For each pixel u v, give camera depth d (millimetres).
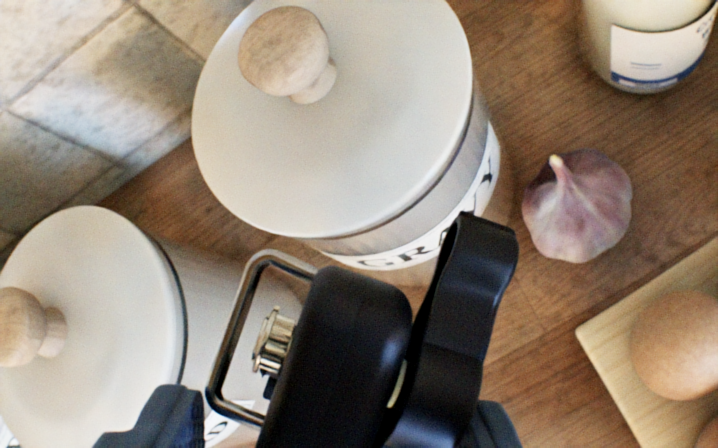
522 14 359
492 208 290
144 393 221
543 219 291
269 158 221
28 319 211
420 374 119
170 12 328
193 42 356
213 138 236
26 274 253
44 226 262
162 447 106
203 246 398
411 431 119
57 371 231
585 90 334
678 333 204
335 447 114
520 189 334
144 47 342
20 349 208
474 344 125
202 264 279
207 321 255
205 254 298
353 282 124
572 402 295
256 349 126
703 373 199
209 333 255
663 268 295
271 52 196
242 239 388
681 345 202
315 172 213
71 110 357
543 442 295
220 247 393
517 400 306
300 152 216
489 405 132
